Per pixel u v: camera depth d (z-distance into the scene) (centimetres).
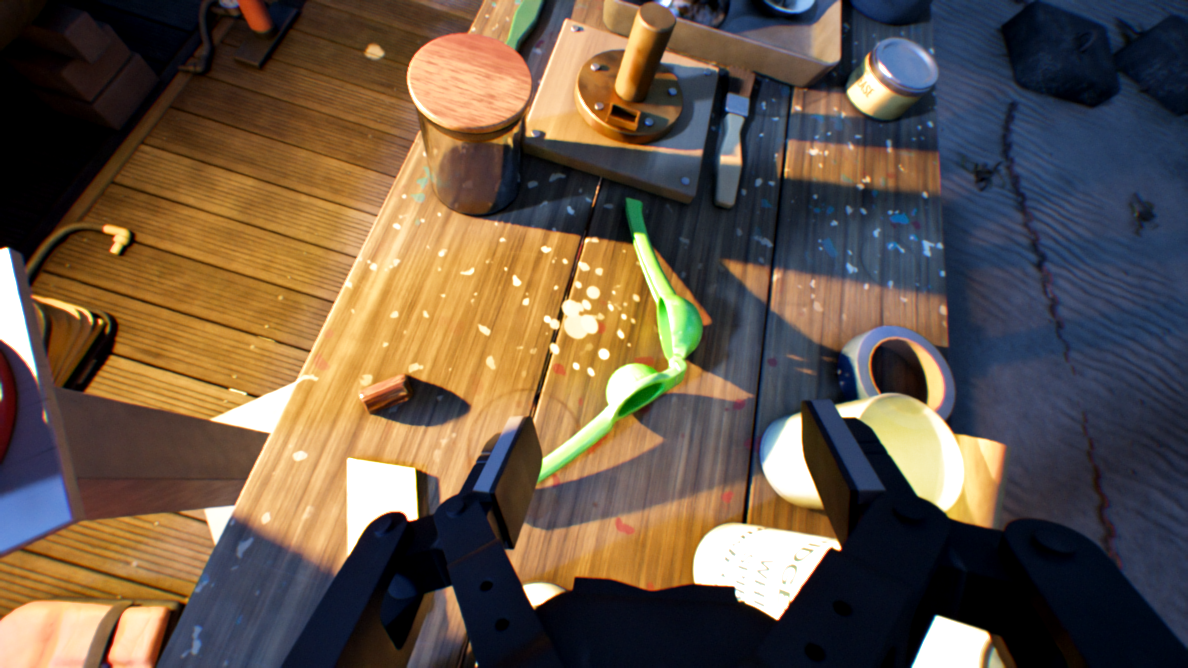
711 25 57.6
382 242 43.4
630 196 48.8
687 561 37.3
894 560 7.8
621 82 47.3
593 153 47.8
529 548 36.2
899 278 49.6
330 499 35.5
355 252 128.1
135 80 131.0
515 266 44.3
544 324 42.6
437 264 43.3
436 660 32.9
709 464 40.2
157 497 57.4
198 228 124.7
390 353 39.9
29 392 33.5
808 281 48.0
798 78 55.9
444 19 161.8
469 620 8.0
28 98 131.4
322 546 34.4
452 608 34.1
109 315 112.8
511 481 13.0
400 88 149.3
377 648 9.5
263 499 35.0
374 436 37.5
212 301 118.6
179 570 98.6
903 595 6.8
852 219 51.6
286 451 36.3
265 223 127.6
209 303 118.3
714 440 41.0
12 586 94.0
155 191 126.7
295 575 33.6
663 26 41.1
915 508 8.4
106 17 144.0
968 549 8.2
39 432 32.8
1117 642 6.1
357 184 135.3
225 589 32.8
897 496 8.9
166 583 97.5
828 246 49.9
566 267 44.9
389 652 9.9
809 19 61.8
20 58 113.8
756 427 42.1
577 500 37.8
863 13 64.0
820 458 11.5
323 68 148.1
